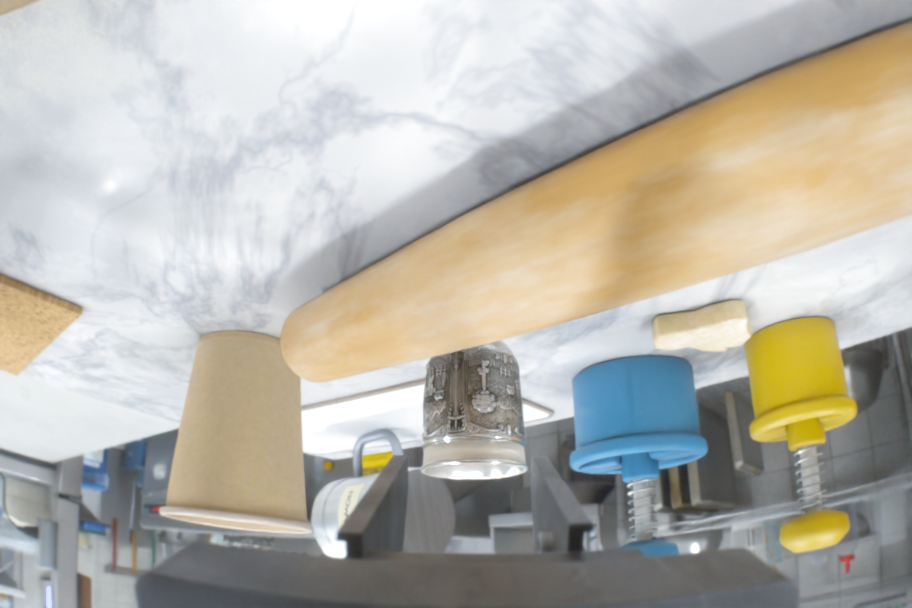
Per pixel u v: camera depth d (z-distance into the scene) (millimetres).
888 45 100
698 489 1553
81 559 3691
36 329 280
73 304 259
